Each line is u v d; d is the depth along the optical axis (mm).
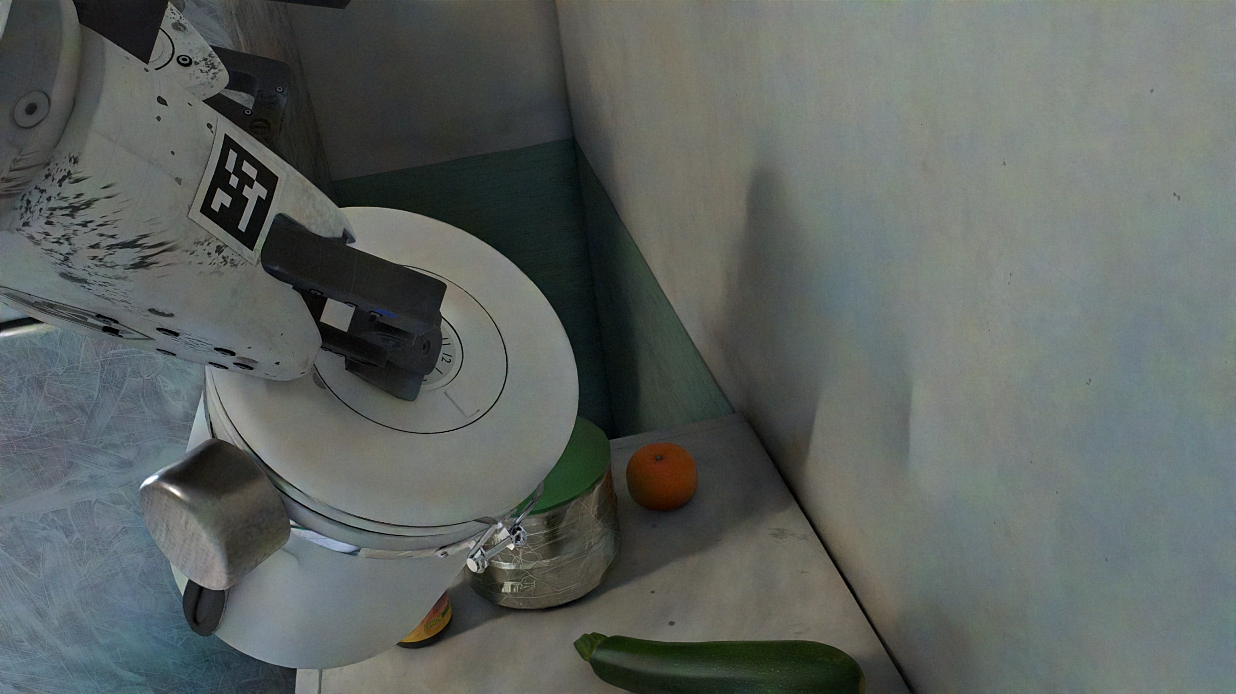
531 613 824
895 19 544
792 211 772
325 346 301
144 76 217
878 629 771
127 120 212
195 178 228
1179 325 374
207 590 398
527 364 382
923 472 630
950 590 625
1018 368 492
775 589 817
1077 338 439
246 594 393
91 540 1356
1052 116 425
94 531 1351
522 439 362
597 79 1509
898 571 706
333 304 361
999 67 456
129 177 212
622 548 879
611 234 1678
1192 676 408
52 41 207
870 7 570
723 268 1011
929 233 557
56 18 208
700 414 1258
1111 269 407
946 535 615
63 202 203
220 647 1477
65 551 1356
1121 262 399
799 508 898
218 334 248
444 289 274
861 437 725
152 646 1452
